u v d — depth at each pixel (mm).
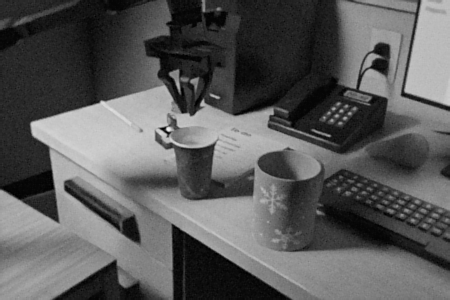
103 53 2172
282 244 779
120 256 1113
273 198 750
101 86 2260
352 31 1351
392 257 783
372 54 1326
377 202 889
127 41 2032
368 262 770
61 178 1196
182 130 902
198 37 808
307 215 768
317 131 1119
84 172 1109
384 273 750
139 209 1000
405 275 748
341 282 729
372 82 1356
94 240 1176
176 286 1011
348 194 902
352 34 1354
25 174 2197
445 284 734
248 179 974
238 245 794
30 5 1974
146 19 1911
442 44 1024
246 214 870
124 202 1032
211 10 837
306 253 783
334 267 757
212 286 1082
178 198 905
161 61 828
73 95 2238
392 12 1262
